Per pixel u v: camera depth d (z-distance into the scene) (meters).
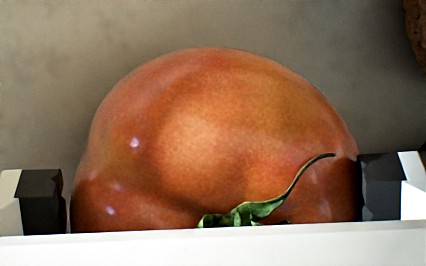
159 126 0.265
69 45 0.313
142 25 0.315
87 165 0.280
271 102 0.268
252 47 0.320
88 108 0.317
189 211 0.268
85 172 0.280
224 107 0.265
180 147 0.263
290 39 0.321
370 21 0.323
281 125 0.266
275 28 0.320
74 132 0.318
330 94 0.326
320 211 0.271
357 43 0.323
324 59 0.323
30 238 0.234
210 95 0.266
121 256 0.224
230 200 0.267
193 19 0.316
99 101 0.317
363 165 0.271
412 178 0.261
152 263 0.220
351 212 0.275
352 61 0.324
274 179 0.266
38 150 0.318
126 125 0.269
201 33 0.317
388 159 0.271
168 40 0.317
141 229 0.266
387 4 0.322
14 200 0.266
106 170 0.273
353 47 0.324
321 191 0.270
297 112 0.270
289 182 0.267
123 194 0.269
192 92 0.267
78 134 0.318
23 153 0.317
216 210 0.268
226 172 0.264
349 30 0.322
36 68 0.313
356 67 0.325
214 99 0.265
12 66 0.312
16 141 0.316
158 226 0.266
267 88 0.270
